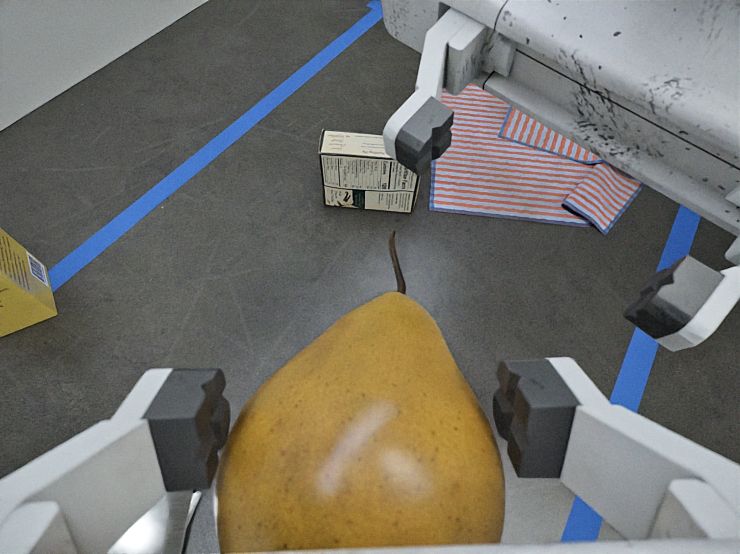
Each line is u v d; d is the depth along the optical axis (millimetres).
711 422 410
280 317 448
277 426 83
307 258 484
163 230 496
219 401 94
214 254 483
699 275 108
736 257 124
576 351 440
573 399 79
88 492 68
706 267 109
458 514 76
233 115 594
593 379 427
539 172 559
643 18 122
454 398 89
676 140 131
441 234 507
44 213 502
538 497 373
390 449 77
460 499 77
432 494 75
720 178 130
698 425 408
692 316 106
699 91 113
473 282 476
